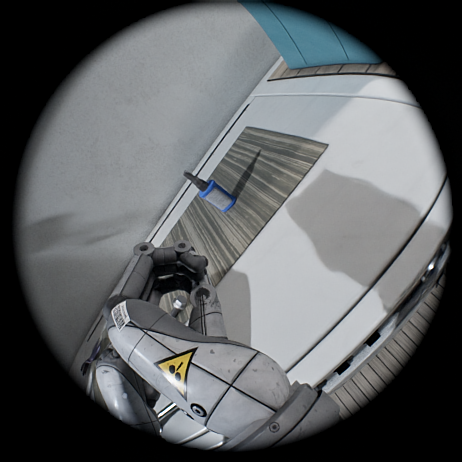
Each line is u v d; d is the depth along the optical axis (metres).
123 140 0.471
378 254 0.180
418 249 0.156
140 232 0.613
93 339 0.631
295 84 0.404
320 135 0.295
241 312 0.263
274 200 0.303
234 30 0.445
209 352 0.082
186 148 0.551
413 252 0.158
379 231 0.187
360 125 0.250
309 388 0.081
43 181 0.424
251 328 0.243
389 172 0.201
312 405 0.071
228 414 0.068
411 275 0.153
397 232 0.174
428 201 0.162
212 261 0.345
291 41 0.342
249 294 0.267
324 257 0.217
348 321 0.174
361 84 0.275
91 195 0.497
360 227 0.202
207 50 0.448
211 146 0.571
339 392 0.764
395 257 0.173
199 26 0.410
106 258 0.602
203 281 0.171
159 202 0.594
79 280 0.593
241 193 0.369
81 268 0.578
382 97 0.241
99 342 0.570
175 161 0.556
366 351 0.338
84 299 0.634
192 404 0.073
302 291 0.219
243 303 0.267
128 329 0.093
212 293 0.156
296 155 0.310
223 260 0.327
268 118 0.420
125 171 0.509
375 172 0.213
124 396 0.175
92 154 0.453
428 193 0.164
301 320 0.206
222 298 0.298
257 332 0.235
